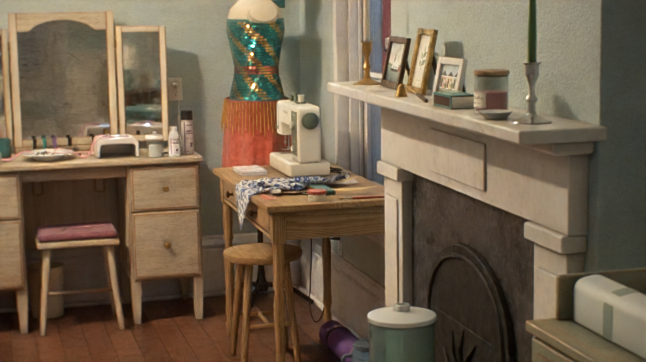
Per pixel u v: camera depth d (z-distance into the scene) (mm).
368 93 3645
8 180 5638
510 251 3204
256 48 5806
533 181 2957
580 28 2797
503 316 3225
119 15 6140
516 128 2693
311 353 5395
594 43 2739
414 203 3888
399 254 3948
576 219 2801
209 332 5750
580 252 2817
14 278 5706
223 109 6015
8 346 5576
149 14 6177
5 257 5683
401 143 3855
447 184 3498
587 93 2783
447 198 3613
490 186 3206
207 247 6397
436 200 3700
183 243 5884
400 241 3932
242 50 5844
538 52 3010
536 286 2985
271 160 5559
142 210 5815
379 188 4976
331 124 5907
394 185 3958
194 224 5885
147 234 5835
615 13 2712
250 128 5823
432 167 3582
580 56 2805
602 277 2488
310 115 5205
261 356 5365
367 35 3918
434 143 3556
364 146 5633
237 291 5310
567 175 2785
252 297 5995
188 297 6362
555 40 2920
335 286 5912
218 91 6318
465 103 3124
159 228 5845
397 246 3951
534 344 2501
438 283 3670
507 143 3089
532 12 2761
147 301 6334
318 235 4707
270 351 5436
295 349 5210
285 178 5169
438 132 3520
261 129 5824
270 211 4614
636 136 2766
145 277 5863
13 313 6143
